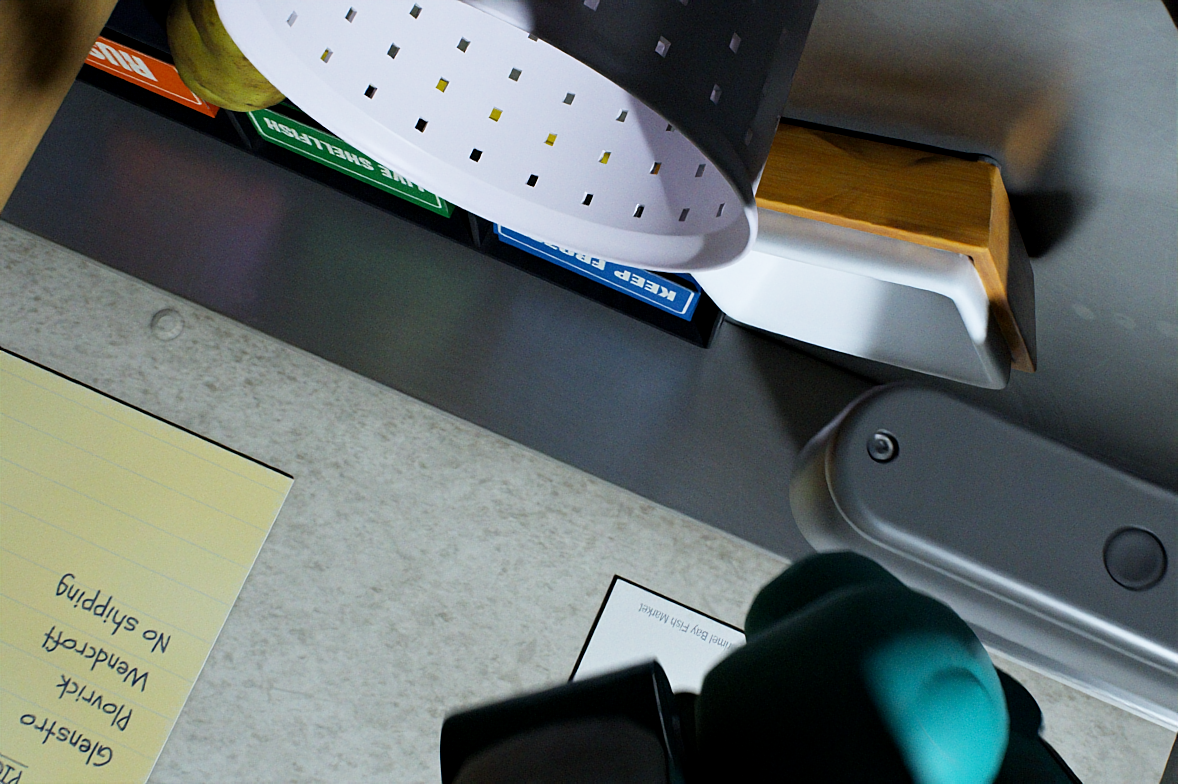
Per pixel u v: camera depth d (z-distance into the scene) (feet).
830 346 1.854
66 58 1.422
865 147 1.632
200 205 2.597
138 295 2.639
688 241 1.410
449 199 1.526
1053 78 1.381
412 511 2.547
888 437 0.745
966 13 1.341
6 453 2.569
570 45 1.060
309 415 2.587
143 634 2.498
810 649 0.433
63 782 2.448
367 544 2.536
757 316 1.899
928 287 1.541
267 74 1.397
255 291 2.561
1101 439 2.295
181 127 2.629
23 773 2.452
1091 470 0.743
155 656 2.490
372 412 2.586
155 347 2.618
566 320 2.540
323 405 2.590
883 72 1.506
